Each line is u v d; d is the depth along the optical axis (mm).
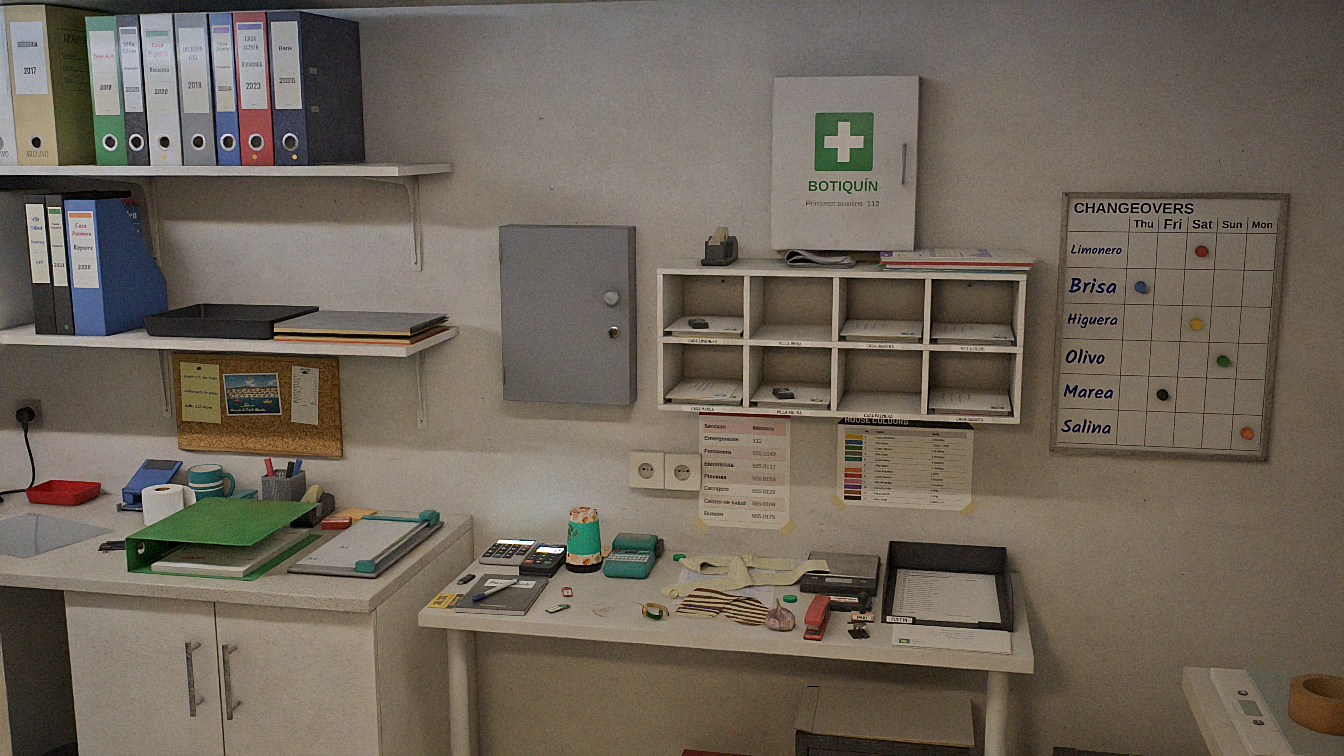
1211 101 2672
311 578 2725
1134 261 2748
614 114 2932
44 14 2849
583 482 3103
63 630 3396
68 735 3430
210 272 3209
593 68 2924
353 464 3220
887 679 3033
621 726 3195
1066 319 2797
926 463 2924
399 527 3033
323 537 3002
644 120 2921
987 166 2786
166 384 3282
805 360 2934
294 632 2669
